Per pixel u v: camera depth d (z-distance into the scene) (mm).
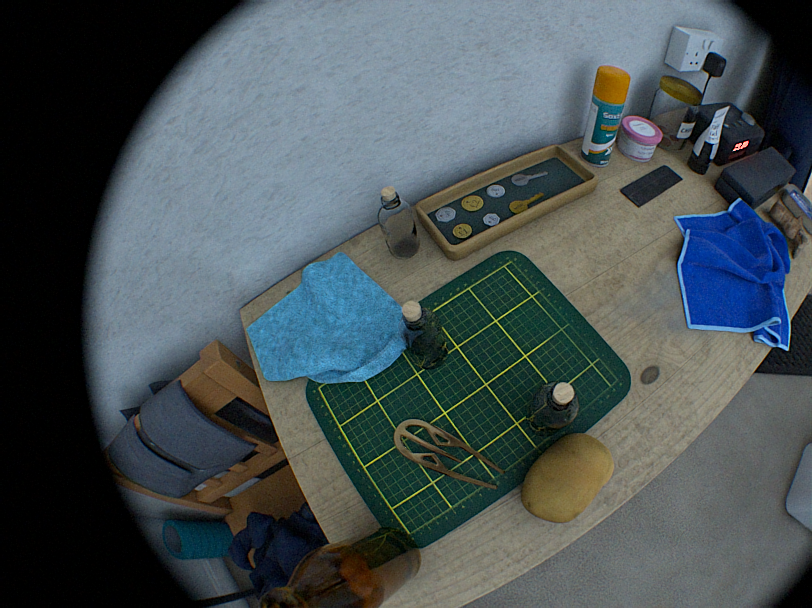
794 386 1165
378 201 442
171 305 330
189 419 340
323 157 339
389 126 357
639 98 531
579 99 471
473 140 445
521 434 351
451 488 328
